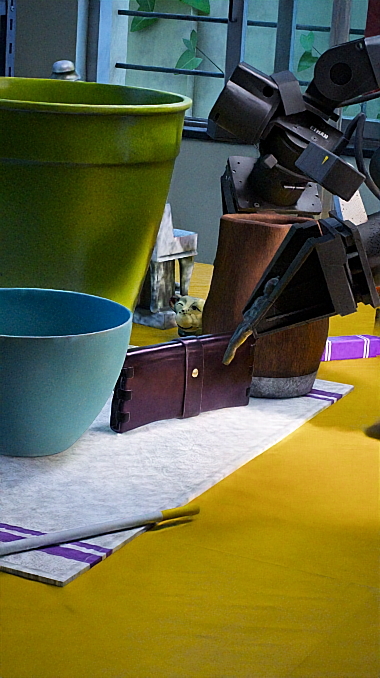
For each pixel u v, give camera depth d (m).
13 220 1.500
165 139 1.543
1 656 0.977
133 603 1.068
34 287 1.529
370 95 1.745
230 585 1.109
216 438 1.427
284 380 1.554
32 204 1.493
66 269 1.526
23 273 1.523
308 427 1.492
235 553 1.168
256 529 1.219
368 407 1.571
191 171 3.319
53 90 1.736
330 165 1.267
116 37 3.539
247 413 1.510
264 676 0.972
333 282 1.297
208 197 3.315
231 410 1.517
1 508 1.218
